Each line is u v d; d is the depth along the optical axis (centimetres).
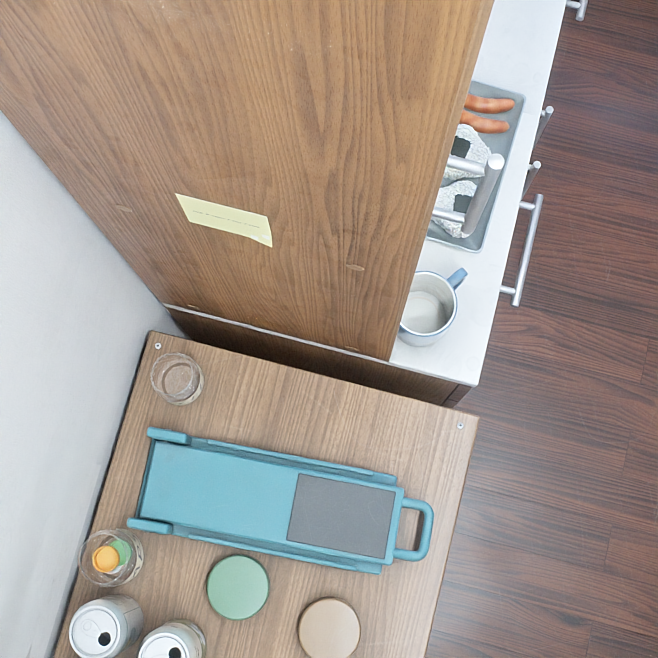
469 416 127.3
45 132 72.6
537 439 214.2
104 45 54.4
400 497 121.2
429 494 125.4
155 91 59.0
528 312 219.6
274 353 150.5
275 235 83.7
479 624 207.0
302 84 52.5
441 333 122.9
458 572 209.0
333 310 107.6
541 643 206.2
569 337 218.5
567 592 208.1
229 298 116.8
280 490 121.4
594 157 226.4
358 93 51.8
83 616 111.4
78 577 123.7
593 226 223.3
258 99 56.1
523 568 209.1
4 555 98.4
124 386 128.7
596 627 206.7
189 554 124.2
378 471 126.0
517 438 214.3
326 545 119.8
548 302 220.0
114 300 114.4
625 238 222.7
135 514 125.1
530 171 163.3
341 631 119.7
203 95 57.7
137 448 126.7
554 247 222.4
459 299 132.3
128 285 118.7
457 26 42.5
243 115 59.1
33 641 116.2
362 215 71.9
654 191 224.8
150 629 122.5
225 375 128.5
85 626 111.2
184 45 51.7
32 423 96.9
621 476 212.6
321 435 126.9
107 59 56.2
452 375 130.3
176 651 121.2
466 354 130.9
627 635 206.4
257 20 46.8
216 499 121.2
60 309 96.7
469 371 130.4
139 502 123.9
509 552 209.7
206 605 123.0
